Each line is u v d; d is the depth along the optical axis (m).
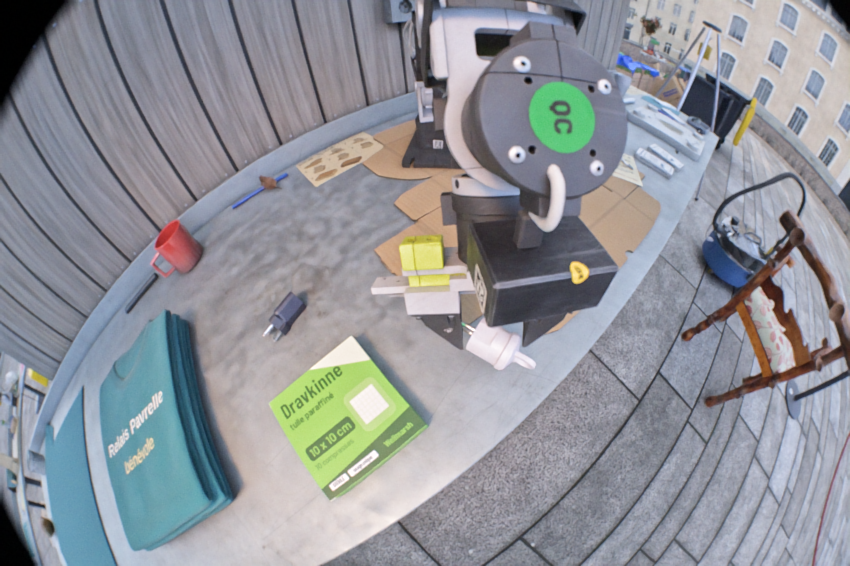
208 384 0.299
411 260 0.193
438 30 0.086
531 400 0.290
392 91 0.597
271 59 0.345
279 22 0.287
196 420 0.244
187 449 0.198
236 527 0.202
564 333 0.329
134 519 0.125
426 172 0.497
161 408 0.219
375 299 0.362
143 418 0.209
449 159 0.501
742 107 1.600
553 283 0.114
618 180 0.493
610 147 0.081
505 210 0.164
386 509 0.234
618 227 0.418
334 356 0.297
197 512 0.163
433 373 0.311
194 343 0.331
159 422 0.210
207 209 0.468
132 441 0.188
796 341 0.426
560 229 0.132
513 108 0.073
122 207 0.289
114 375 0.238
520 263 0.116
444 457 0.263
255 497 0.228
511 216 0.169
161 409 0.218
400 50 0.508
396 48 0.497
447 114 0.112
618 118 0.074
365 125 0.617
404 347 0.327
